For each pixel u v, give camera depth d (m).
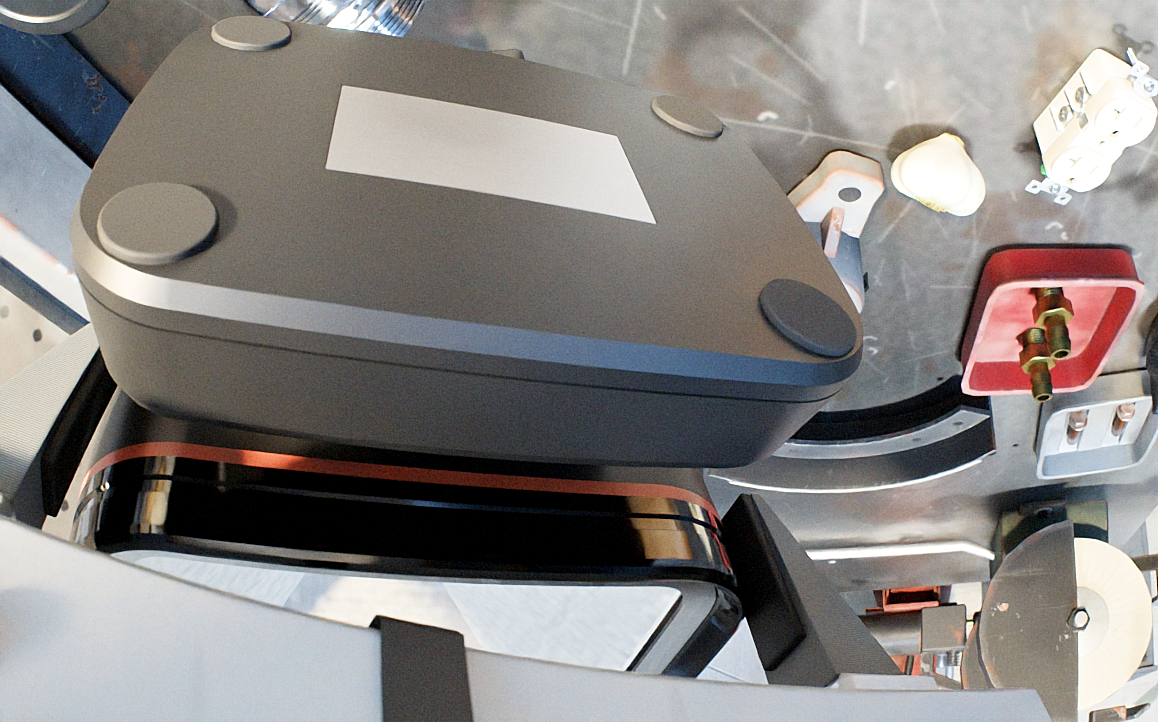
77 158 0.331
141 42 0.346
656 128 0.113
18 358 0.319
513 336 0.068
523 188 0.087
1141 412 0.593
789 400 0.082
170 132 0.073
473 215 0.079
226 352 0.063
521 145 0.095
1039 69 0.316
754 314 0.084
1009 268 0.430
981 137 0.364
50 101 0.331
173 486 0.087
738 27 0.329
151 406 0.069
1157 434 0.583
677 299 0.081
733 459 0.092
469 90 0.102
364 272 0.067
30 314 0.328
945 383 0.602
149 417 0.095
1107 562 0.714
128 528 0.081
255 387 0.067
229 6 0.328
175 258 0.059
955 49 0.317
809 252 0.100
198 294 0.059
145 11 0.326
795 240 0.101
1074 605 0.699
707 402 0.079
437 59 0.107
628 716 0.056
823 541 1.026
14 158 0.292
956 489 0.816
